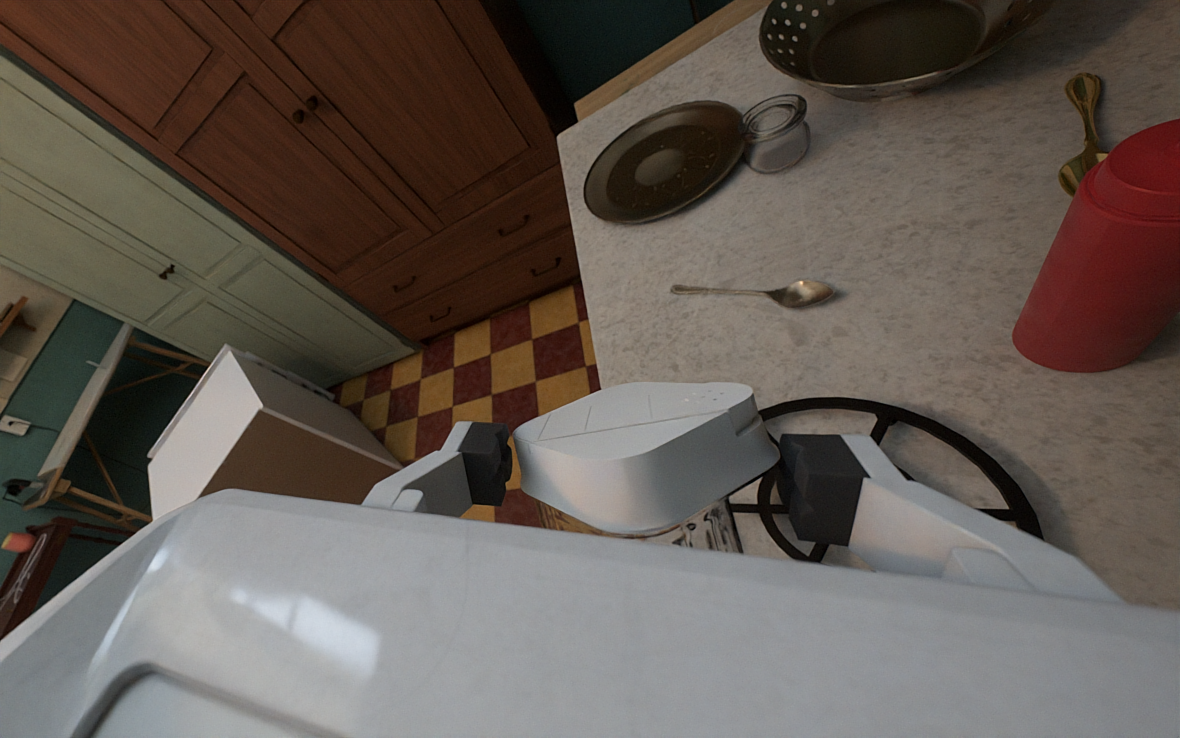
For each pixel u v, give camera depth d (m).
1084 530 0.266
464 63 1.091
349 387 2.461
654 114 0.637
